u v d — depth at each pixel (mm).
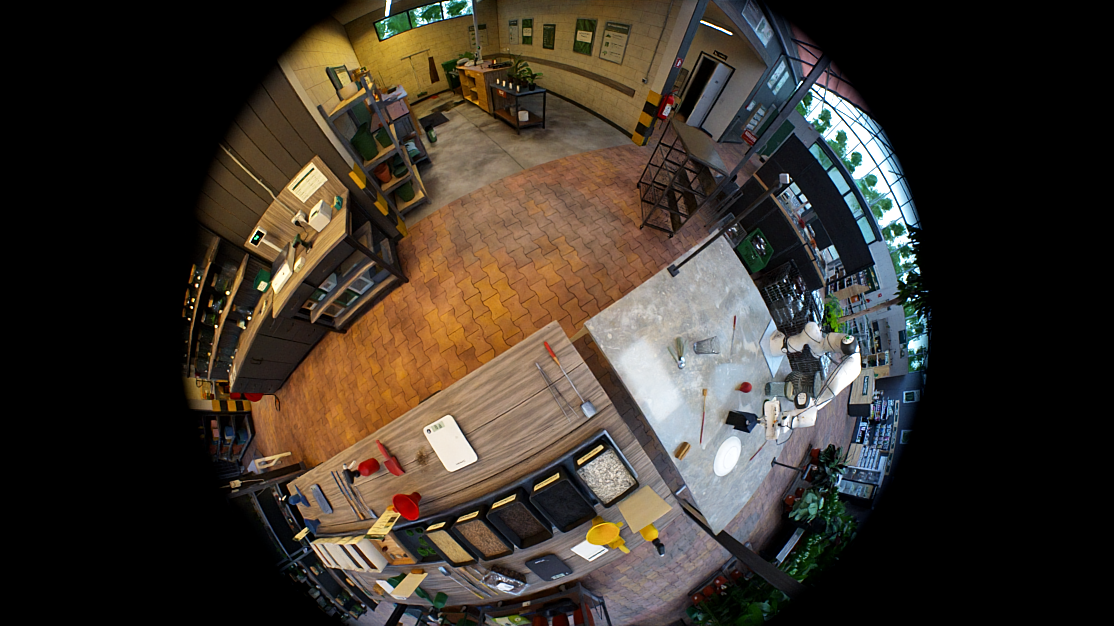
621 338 857
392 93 1688
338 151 642
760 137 997
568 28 1299
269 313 650
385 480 511
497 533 434
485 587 379
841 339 336
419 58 1774
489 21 1532
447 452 569
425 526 453
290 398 1155
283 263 629
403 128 1462
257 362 644
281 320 802
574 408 664
